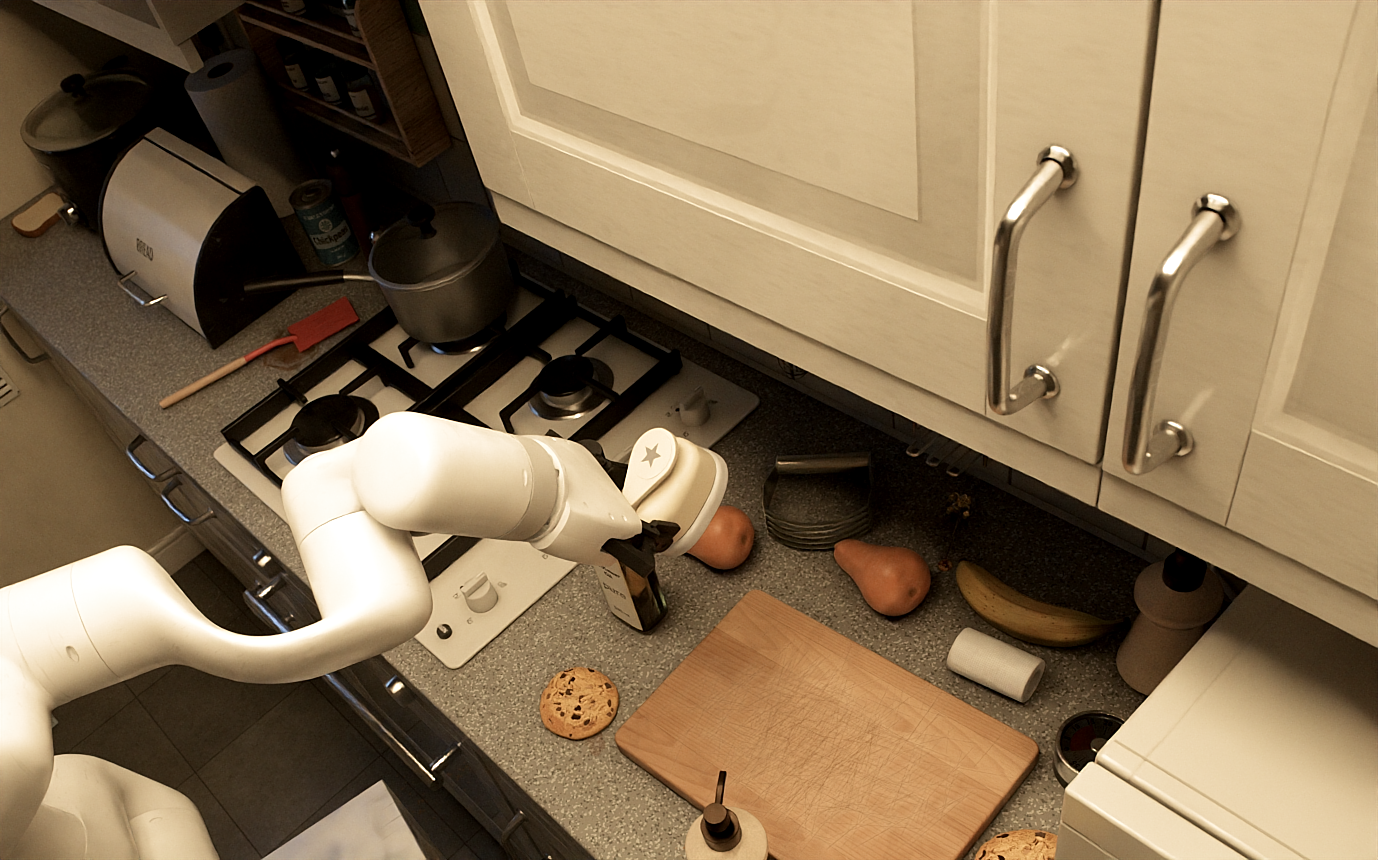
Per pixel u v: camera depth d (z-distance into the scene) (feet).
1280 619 2.464
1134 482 1.997
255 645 2.358
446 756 4.665
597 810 3.627
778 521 4.150
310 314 5.716
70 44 7.009
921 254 2.049
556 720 3.828
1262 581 1.940
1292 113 1.359
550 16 2.382
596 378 4.852
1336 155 1.362
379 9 4.858
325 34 5.326
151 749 8.305
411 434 2.292
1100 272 1.749
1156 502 2.008
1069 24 1.507
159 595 2.376
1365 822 2.171
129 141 6.254
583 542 2.738
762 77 2.028
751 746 3.540
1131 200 1.629
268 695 8.330
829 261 2.220
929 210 1.946
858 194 2.042
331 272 5.001
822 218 2.187
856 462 4.103
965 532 3.910
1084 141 1.614
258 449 5.145
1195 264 1.520
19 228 7.009
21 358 7.787
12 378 7.814
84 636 2.370
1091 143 1.608
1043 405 2.039
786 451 4.347
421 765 4.658
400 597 2.404
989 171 1.789
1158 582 3.103
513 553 4.367
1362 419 1.589
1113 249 1.702
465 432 2.400
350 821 4.532
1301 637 2.427
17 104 6.984
